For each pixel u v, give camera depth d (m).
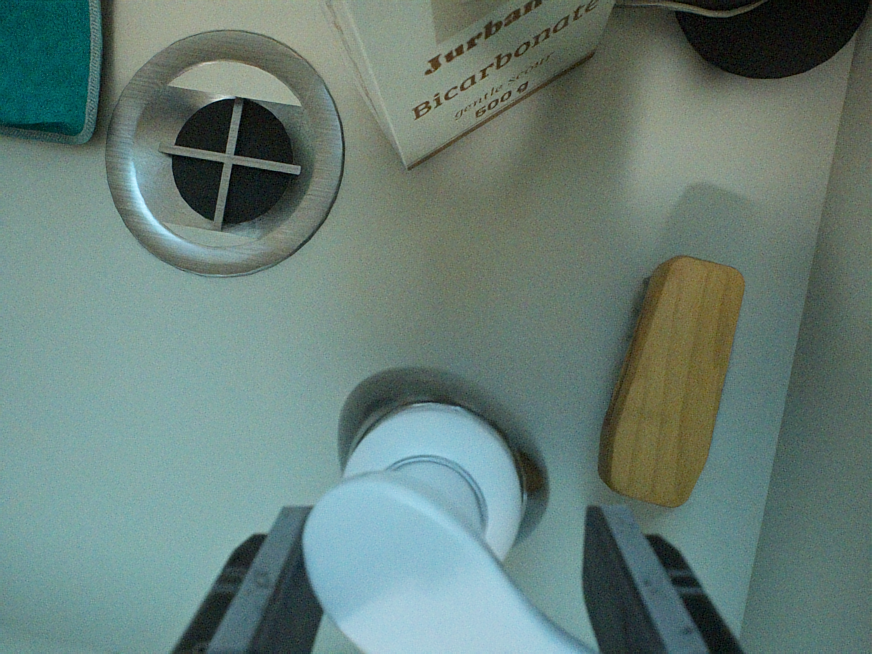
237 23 0.258
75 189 0.264
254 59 0.256
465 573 0.084
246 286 0.258
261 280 0.258
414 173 0.252
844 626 0.184
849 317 0.209
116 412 0.263
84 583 0.264
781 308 0.241
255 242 0.257
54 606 0.266
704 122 0.243
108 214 0.263
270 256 0.256
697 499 0.244
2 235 0.266
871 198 0.209
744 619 0.241
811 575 0.204
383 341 0.254
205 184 0.269
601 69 0.246
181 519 0.261
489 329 0.250
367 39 0.145
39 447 0.266
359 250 0.254
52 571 0.265
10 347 0.266
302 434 0.257
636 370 0.211
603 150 0.247
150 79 0.259
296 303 0.257
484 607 0.084
